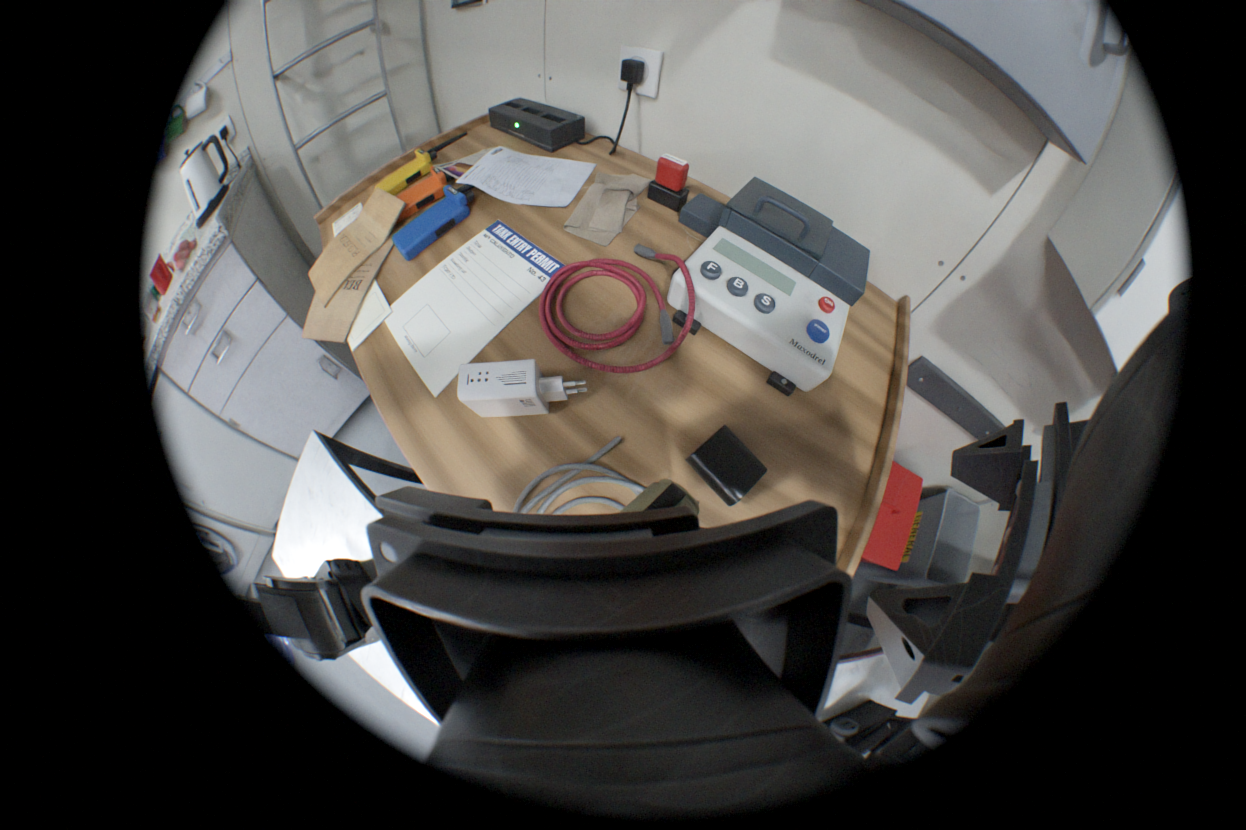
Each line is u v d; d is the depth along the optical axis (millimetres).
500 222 395
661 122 498
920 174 301
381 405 216
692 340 330
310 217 637
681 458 252
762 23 298
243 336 231
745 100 392
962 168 253
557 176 481
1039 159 155
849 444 273
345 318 250
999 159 205
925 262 363
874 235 399
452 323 290
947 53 180
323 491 173
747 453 232
